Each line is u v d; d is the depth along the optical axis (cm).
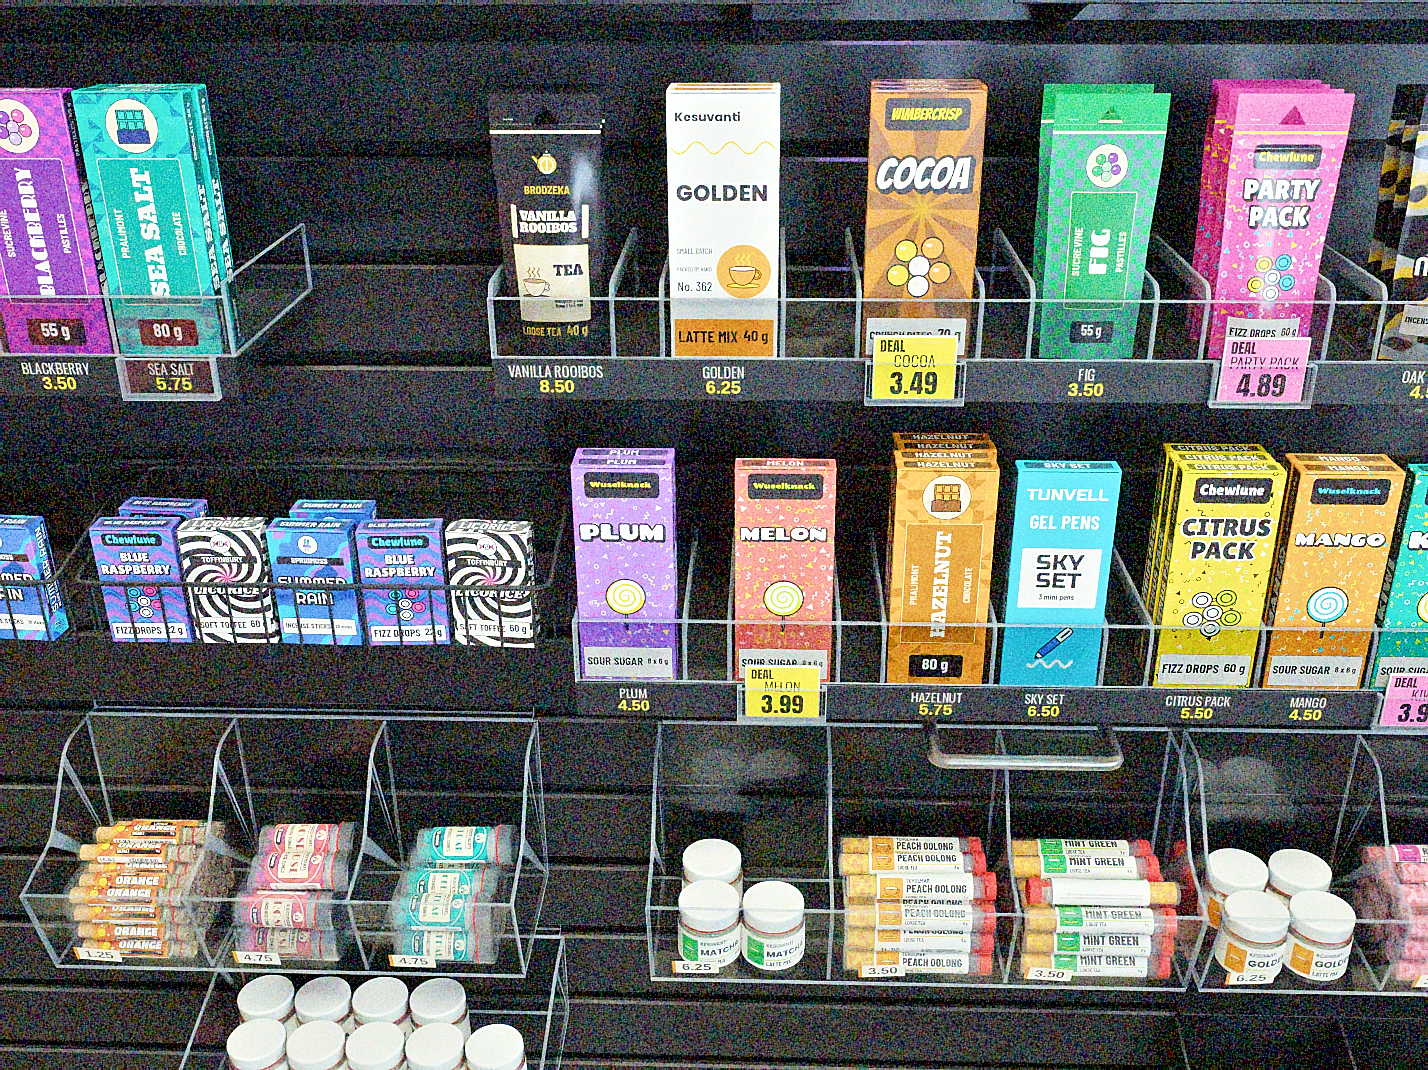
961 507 89.4
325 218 99.6
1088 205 81.6
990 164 96.4
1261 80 84.3
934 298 83.7
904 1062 133.5
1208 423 103.8
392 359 105.6
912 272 83.1
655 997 131.2
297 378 104.8
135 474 108.6
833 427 105.0
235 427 106.6
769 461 89.7
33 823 123.2
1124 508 106.9
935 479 88.6
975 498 89.1
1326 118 79.5
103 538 95.4
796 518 90.1
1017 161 96.3
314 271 101.3
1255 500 88.5
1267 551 89.9
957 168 80.5
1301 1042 128.3
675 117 79.8
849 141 97.7
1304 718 94.6
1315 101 79.1
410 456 107.8
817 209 98.2
